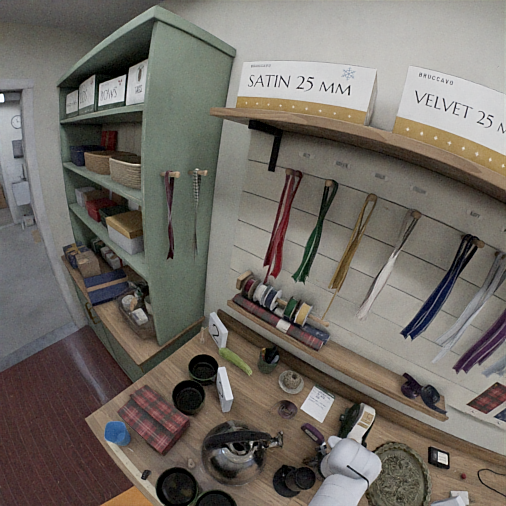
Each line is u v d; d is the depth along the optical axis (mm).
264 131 490
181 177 643
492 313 377
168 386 703
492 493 288
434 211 415
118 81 555
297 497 427
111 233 884
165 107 480
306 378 836
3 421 746
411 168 415
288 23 431
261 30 478
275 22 447
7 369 1060
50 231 1194
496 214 325
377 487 438
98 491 690
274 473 493
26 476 558
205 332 974
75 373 1301
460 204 373
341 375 761
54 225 1217
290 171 492
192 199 727
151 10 302
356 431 572
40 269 2175
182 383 676
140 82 491
